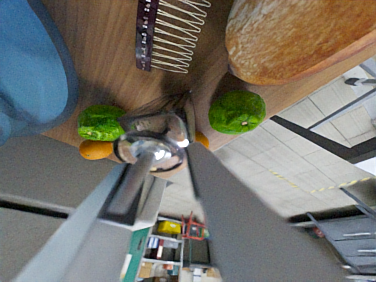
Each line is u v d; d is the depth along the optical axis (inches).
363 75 26.47
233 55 3.99
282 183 58.56
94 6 4.32
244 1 3.17
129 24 4.58
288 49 3.16
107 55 5.31
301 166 48.98
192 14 4.30
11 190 8.88
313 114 33.48
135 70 5.65
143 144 2.21
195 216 102.62
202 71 5.50
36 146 11.88
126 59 5.37
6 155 10.16
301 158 45.78
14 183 9.23
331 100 30.62
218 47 4.88
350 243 61.40
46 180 10.39
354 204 68.62
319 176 52.80
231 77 5.59
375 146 8.93
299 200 69.75
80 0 4.24
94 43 5.05
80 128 5.21
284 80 3.60
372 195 60.77
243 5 3.23
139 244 76.49
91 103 6.98
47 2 4.32
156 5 3.98
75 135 8.85
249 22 3.33
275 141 40.93
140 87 6.17
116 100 6.75
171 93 6.28
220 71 5.45
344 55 2.78
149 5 3.99
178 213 100.13
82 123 5.25
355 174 50.23
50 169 11.13
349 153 9.86
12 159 10.18
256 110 4.46
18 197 8.85
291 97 6.03
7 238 8.15
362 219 63.35
